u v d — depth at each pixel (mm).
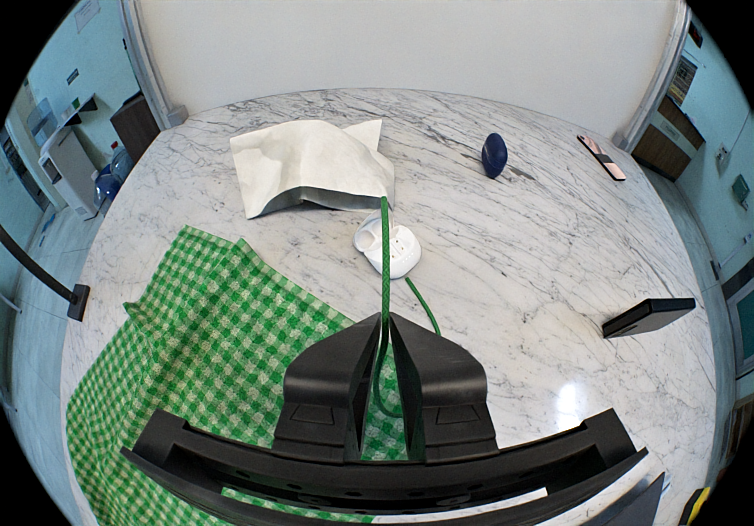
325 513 143
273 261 260
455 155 354
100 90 659
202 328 207
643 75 267
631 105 365
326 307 235
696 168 1406
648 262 282
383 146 356
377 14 316
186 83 368
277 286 243
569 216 311
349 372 70
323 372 69
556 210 314
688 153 1402
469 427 58
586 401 190
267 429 178
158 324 211
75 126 731
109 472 92
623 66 280
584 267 270
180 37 263
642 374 195
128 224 284
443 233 284
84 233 1156
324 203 281
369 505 56
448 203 306
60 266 987
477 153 361
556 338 227
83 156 931
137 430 138
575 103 428
